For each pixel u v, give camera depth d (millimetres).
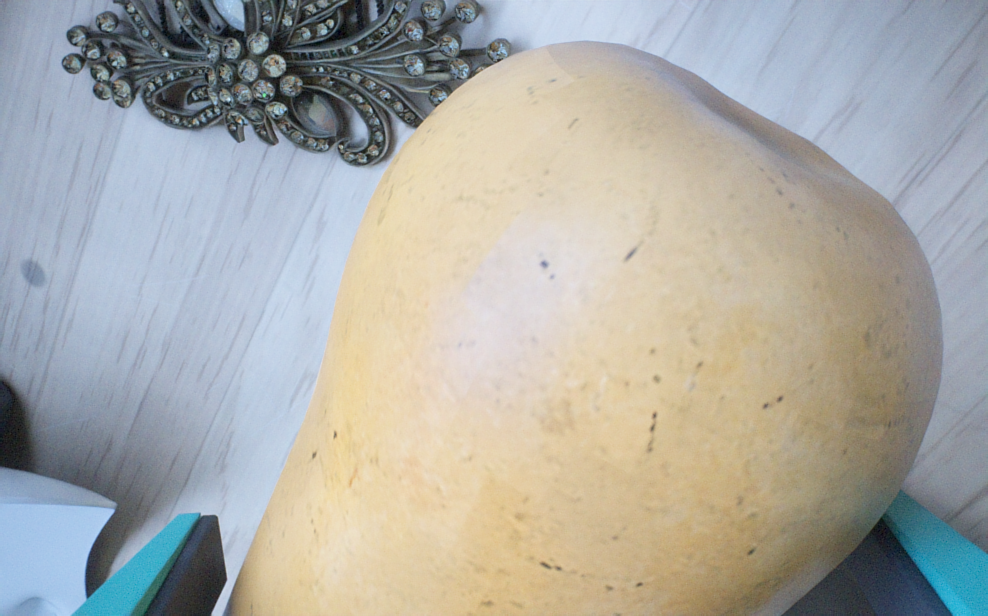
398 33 187
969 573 95
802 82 171
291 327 231
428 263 86
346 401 96
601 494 82
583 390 80
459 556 89
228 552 271
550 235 81
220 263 231
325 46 190
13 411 278
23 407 276
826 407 81
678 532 83
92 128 228
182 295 239
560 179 83
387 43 188
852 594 208
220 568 121
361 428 93
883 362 84
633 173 81
